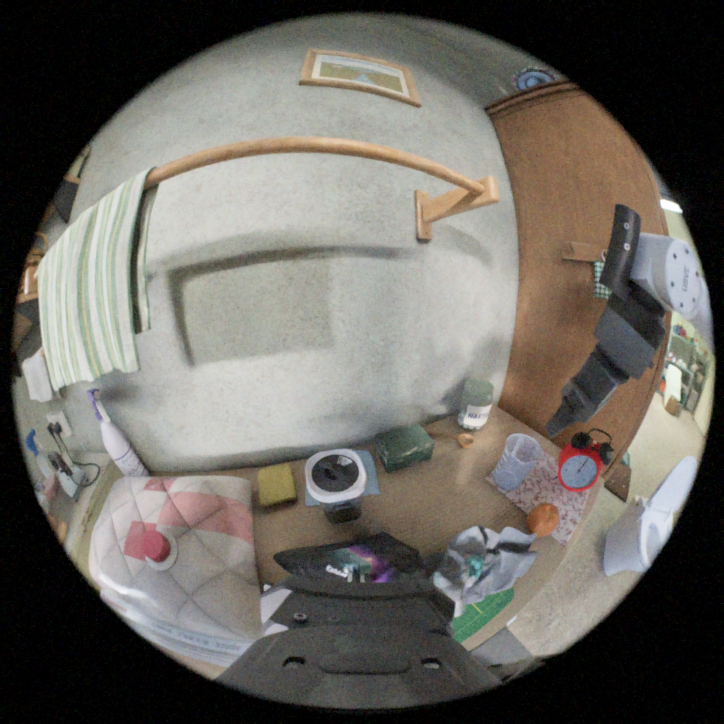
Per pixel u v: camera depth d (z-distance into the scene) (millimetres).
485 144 284
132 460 210
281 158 204
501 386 616
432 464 379
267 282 282
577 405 133
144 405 245
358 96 165
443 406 520
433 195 314
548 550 127
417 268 361
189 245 208
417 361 435
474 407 432
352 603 54
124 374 210
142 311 114
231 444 345
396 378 430
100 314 76
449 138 260
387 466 361
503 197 367
